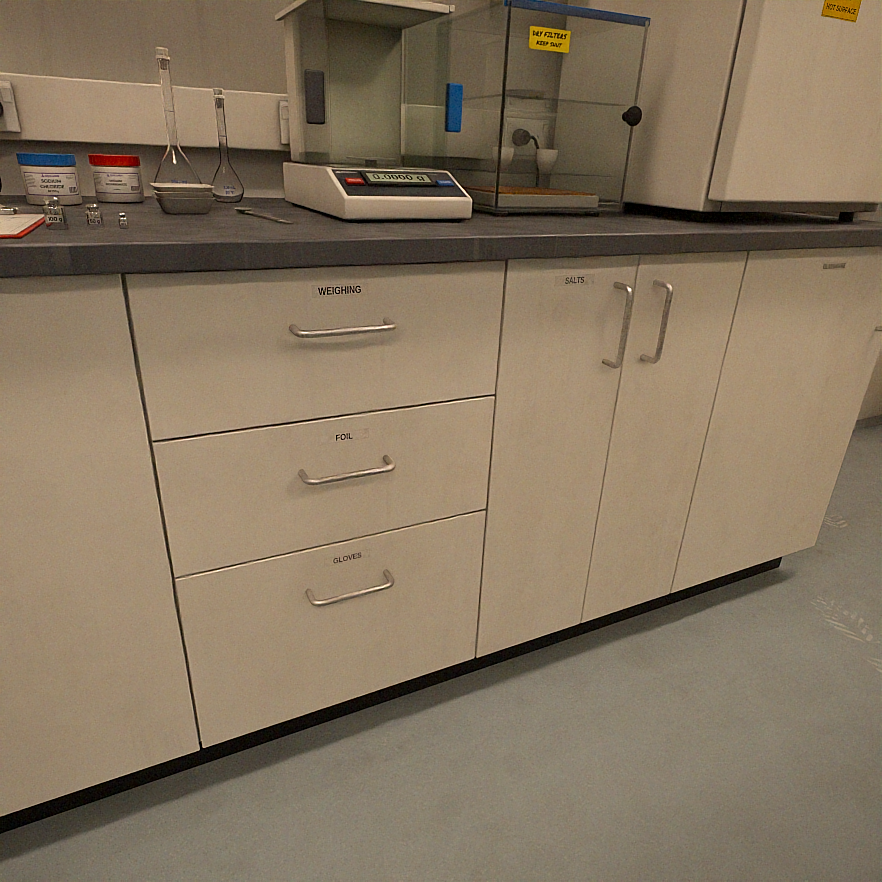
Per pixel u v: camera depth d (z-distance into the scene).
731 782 1.122
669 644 1.437
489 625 1.198
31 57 1.074
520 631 1.245
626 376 1.104
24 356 0.692
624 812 1.062
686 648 1.428
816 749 1.193
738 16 1.017
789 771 1.147
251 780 1.089
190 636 0.921
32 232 0.704
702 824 1.049
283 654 1.008
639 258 1.019
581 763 1.145
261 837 1.000
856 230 1.177
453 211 0.980
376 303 0.848
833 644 1.459
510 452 1.054
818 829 1.049
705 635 1.470
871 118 1.172
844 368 1.383
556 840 1.014
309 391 0.855
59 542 0.786
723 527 1.415
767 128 1.073
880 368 2.587
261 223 0.874
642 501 1.255
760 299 1.178
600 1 1.281
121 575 0.839
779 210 1.222
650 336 1.092
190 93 1.151
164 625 0.895
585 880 0.960
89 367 0.725
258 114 1.211
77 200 0.998
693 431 1.241
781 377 1.297
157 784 1.075
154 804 1.043
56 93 1.068
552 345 1.006
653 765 1.147
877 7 1.076
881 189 1.261
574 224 1.041
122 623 0.866
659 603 1.545
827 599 1.611
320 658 1.046
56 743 0.892
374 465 0.946
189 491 0.835
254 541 0.907
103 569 0.825
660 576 1.382
